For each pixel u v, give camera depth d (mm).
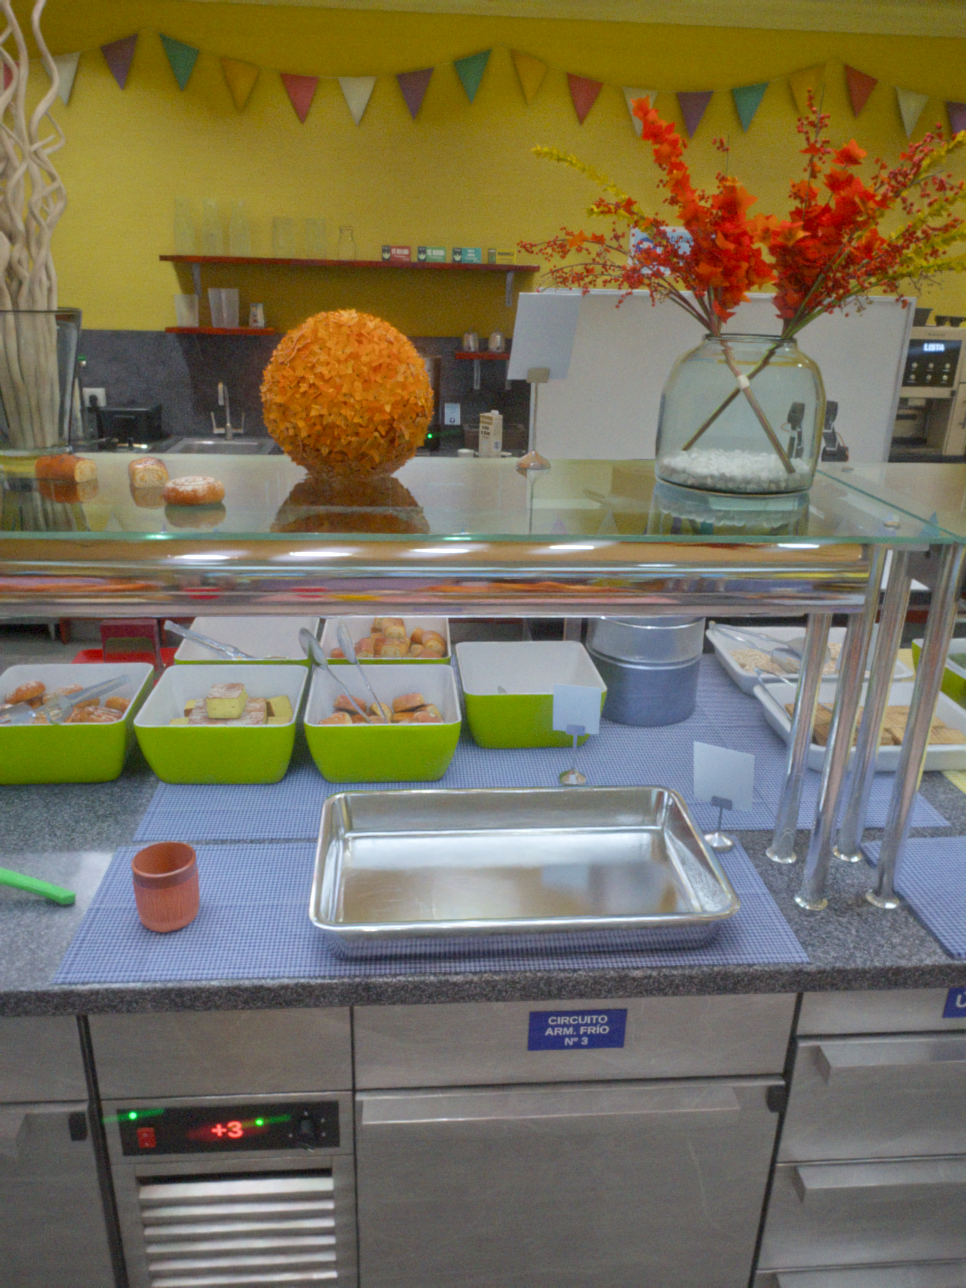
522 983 1146
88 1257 1285
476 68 4300
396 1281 1344
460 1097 1228
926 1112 1305
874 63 4432
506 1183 1291
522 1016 1205
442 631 1992
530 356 1290
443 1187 1285
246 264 4549
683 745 1721
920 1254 1409
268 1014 1175
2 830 1409
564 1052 1231
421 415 1215
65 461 1175
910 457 4501
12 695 1607
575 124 4434
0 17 4126
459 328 4723
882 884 1279
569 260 4646
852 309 4067
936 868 1365
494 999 1151
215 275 4556
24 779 1522
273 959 1157
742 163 4545
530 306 1242
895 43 4409
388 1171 1268
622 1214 1328
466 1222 1312
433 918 1236
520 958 1170
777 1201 1347
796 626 3499
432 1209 1299
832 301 1107
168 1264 1323
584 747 1704
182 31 4192
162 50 4212
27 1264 1281
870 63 4431
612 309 4018
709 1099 1235
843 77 4444
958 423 4467
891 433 4248
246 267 4554
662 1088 1250
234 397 4753
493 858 1367
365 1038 1199
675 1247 1360
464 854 1375
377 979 1132
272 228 4501
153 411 4521
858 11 4319
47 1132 1202
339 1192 1291
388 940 1141
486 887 1302
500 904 1267
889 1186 1301
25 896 1263
